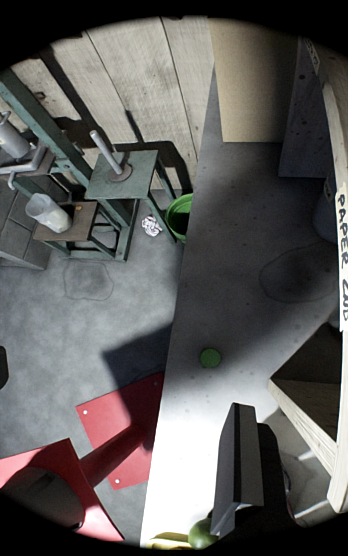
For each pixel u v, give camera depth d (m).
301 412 0.200
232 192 0.535
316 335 0.427
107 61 0.809
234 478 0.054
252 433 0.069
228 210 0.524
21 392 1.421
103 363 1.392
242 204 0.523
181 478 0.395
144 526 0.375
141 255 1.546
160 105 1.005
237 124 0.521
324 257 0.463
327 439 0.136
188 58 0.784
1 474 0.606
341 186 0.140
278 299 0.455
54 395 1.384
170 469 0.402
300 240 0.480
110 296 1.502
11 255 1.362
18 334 1.534
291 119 0.376
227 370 0.435
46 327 1.514
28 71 0.833
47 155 0.962
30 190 1.252
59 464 0.594
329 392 0.302
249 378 0.426
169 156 1.326
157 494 0.392
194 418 0.421
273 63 0.371
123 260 1.522
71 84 0.915
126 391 1.315
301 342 0.428
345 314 0.121
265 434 0.074
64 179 1.621
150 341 1.384
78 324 1.484
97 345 1.428
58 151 0.924
